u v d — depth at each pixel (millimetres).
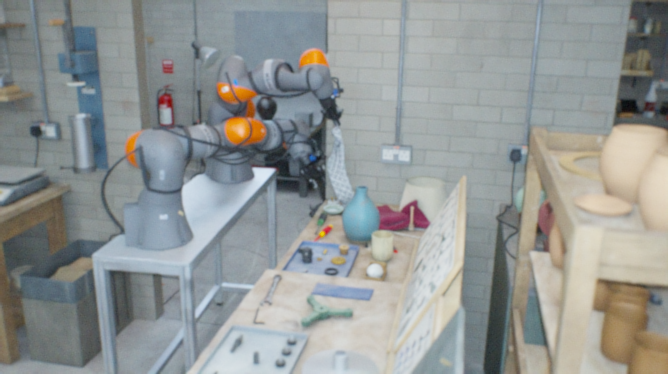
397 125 2905
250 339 1744
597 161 1711
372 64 2873
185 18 6225
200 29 6224
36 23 3180
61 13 3134
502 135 2840
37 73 3263
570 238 1093
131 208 2361
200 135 2462
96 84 3199
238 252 4537
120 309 3416
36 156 3333
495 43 2731
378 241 2357
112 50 3133
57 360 3126
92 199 3417
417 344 1492
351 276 2247
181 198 2403
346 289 2052
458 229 1788
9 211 2971
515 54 2726
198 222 2644
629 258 1052
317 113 6106
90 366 3123
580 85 2706
